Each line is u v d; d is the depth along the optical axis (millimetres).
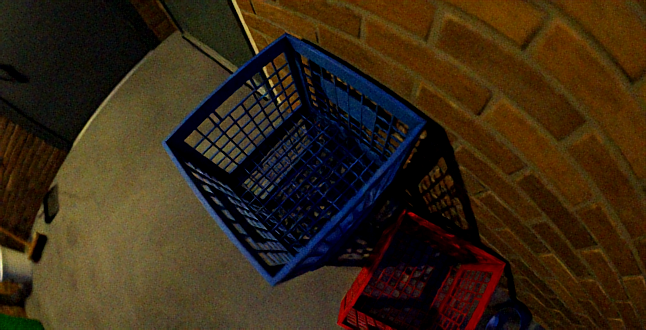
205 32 1018
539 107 205
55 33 699
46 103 886
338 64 414
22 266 837
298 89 622
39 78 754
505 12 159
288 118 682
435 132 412
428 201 674
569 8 100
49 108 924
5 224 780
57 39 735
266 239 493
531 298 543
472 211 508
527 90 205
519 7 143
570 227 260
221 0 571
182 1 860
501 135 290
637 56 62
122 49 1189
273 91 993
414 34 278
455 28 222
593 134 155
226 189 585
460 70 267
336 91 502
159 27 1300
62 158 1181
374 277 790
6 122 624
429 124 408
